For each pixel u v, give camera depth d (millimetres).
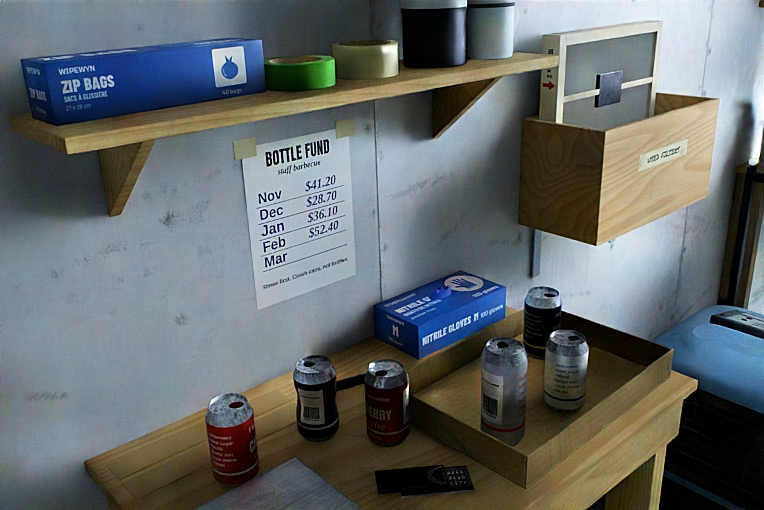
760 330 1949
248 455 1020
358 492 1018
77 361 1062
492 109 1518
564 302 1893
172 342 1158
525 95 1577
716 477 1879
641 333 2228
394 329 1383
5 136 923
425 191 1449
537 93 1602
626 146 1500
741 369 1829
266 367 1297
